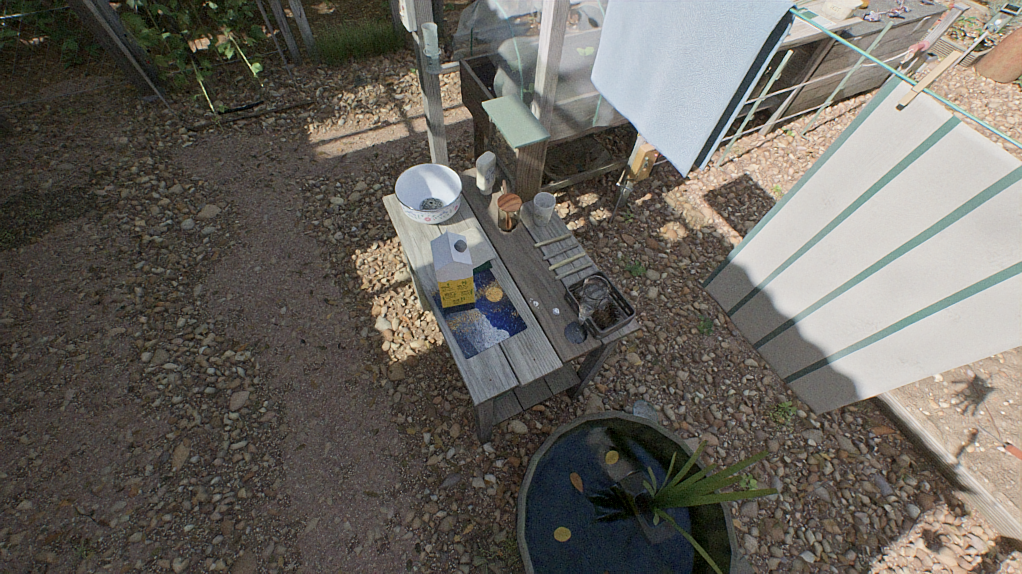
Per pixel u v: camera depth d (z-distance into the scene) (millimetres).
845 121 2909
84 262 2021
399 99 2869
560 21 1222
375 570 1395
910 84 558
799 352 872
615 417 1331
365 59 3103
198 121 2654
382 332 1895
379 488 1531
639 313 2004
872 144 623
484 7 3584
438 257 912
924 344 655
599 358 1290
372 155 2521
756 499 1575
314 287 1992
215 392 1688
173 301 1940
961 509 1575
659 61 903
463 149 2607
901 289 661
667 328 1949
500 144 1242
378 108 2798
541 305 1124
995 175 515
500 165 1268
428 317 1925
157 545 1411
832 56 2436
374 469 1560
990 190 525
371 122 2688
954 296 600
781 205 791
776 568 1457
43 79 2791
